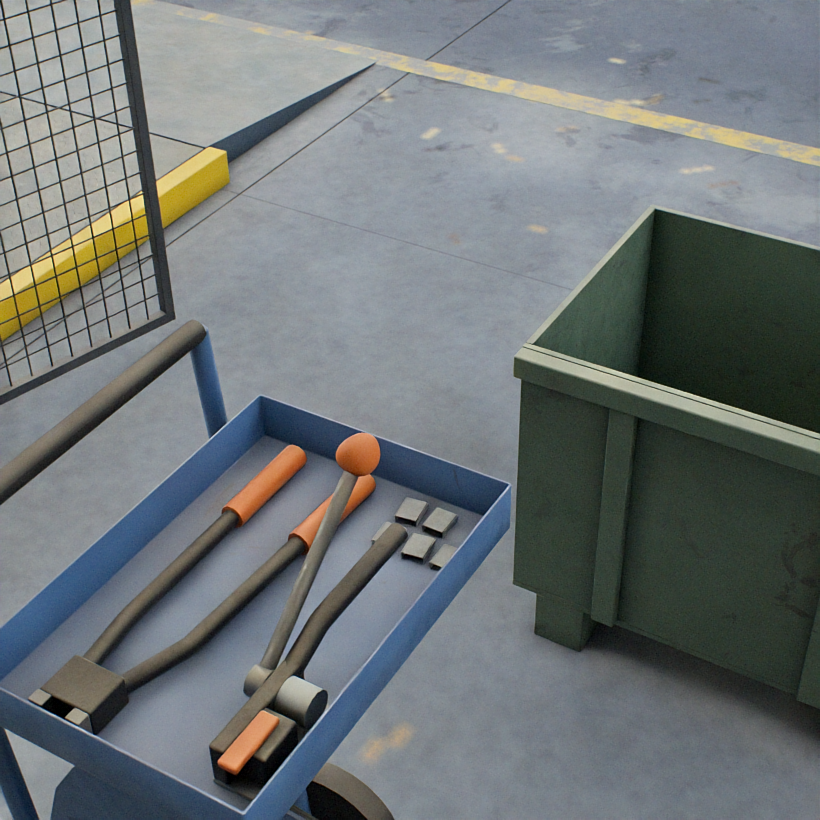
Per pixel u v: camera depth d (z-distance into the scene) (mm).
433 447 2840
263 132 3954
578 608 2325
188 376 3051
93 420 1368
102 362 3099
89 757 1195
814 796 2142
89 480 2773
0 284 3189
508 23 4625
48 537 2641
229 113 3957
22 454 1312
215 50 4424
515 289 3313
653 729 2251
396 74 4312
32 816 1423
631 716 2273
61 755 1222
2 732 1357
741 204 3624
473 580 2530
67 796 1486
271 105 4023
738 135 3939
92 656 1286
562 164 3818
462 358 3089
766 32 4530
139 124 2817
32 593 2522
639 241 2381
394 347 3128
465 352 3108
